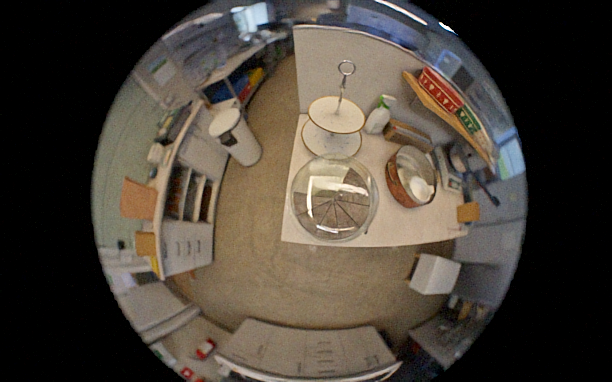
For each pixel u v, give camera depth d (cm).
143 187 34.4
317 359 52.0
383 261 124.8
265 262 126.8
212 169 117.6
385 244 44.7
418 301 106.1
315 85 39.7
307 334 91.6
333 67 29.9
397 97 35.1
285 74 195.7
